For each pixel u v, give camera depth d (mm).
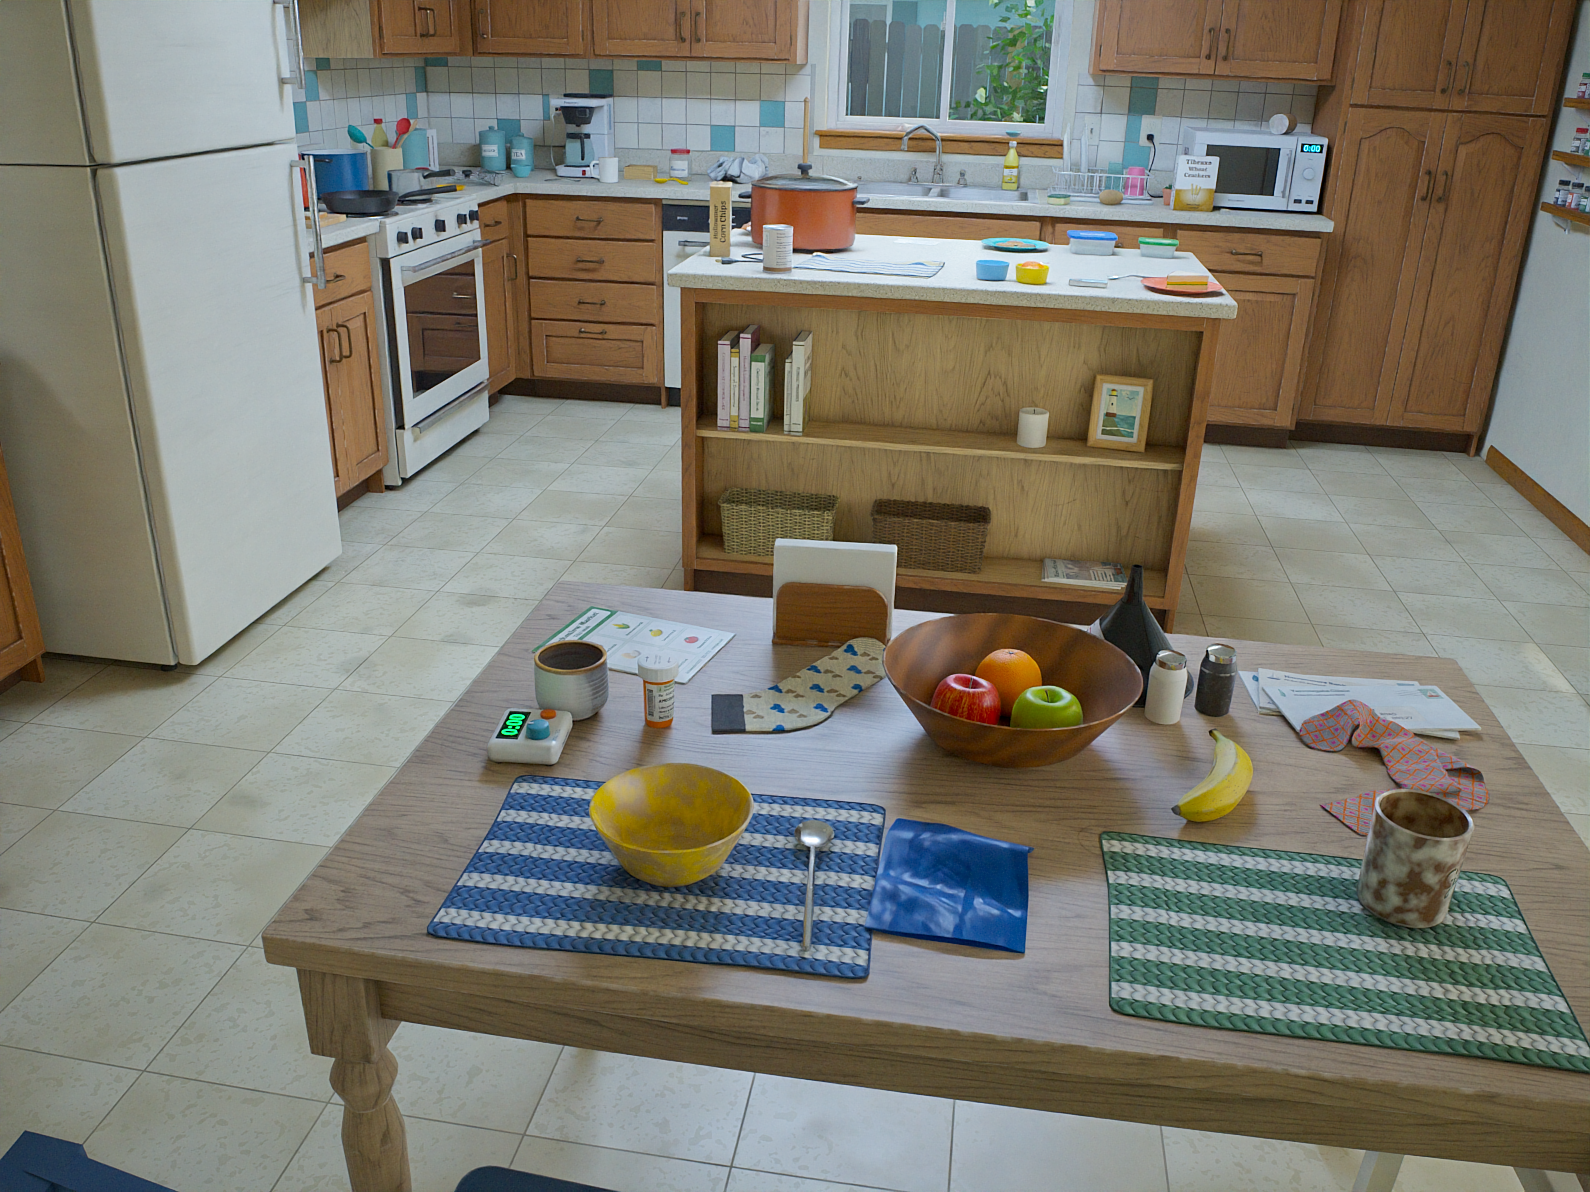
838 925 1103
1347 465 4967
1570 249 4449
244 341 3142
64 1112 1828
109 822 2517
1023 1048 985
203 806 2581
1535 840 1248
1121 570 3503
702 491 3663
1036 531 3563
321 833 2508
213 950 2174
